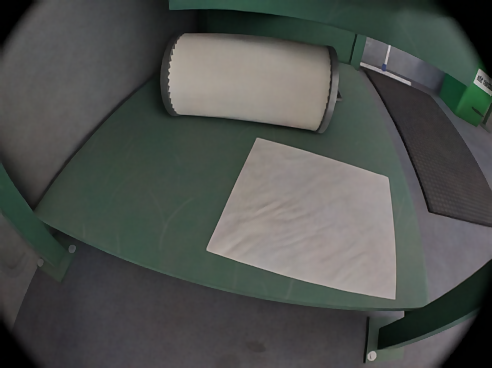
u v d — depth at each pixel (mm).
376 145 535
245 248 342
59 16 308
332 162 476
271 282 310
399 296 286
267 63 411
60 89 404
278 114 470
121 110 577
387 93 1121
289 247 345
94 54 473
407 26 232
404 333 276
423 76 1422
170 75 434
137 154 464
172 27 812
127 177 421
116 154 462
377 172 468
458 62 228
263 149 488
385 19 240
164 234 350
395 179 458
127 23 548
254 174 440
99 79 529
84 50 433
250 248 342
